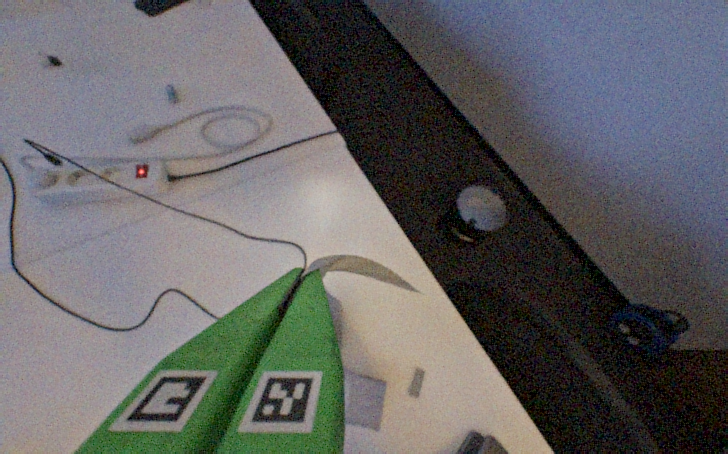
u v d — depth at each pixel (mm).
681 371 1076
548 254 1420
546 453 412
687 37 827
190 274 472
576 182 1284
